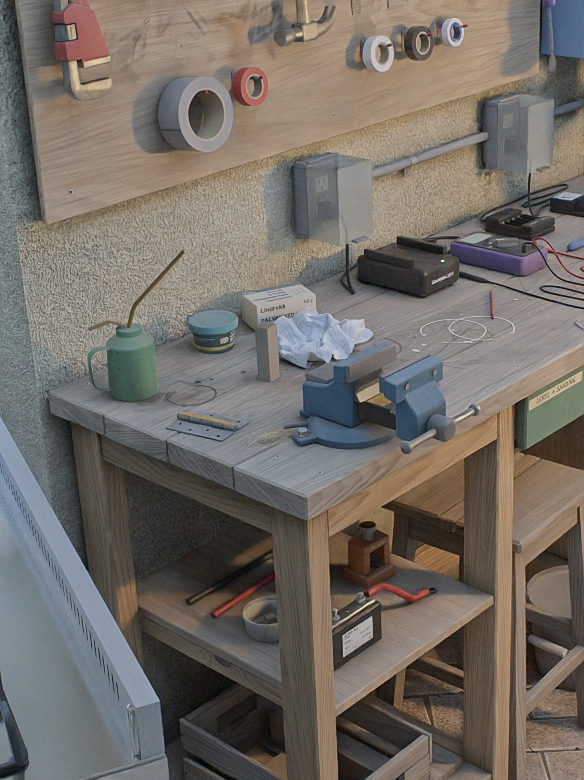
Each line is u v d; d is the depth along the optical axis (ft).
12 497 5.990
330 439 6.399
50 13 6.499
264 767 7.491
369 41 8.021
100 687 4.784
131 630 7.686
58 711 4.671
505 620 7.740
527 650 9.944
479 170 9.534
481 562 7.599
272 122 7.753
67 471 7.468
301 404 6.867
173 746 8.466
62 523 7.532
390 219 8.949
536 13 9.336
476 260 8.603
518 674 8.133
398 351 7.433
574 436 9.816
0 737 4.557
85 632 4.936
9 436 6.209
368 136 8.589
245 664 7.154
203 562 8.077
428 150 8.967
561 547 10.237
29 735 4.560
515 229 9.080
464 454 7.029
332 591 7.725
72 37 6.391
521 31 9.262
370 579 7.704
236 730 8.252
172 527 8.163
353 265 8.698
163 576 7.955
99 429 6.944
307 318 7.676
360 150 8.562
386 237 8.964
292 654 6.596
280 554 6.409
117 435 6.838
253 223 8.034
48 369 7.201
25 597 5.338
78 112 6.758
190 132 7.042
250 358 7.438
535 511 8.043
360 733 8.392
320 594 6.417
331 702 6.697
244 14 7.398
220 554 8.151
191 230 7.685
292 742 6.832
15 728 4.412
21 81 6.636
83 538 7.666
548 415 7.408
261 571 7.955
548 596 9.795
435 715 9.320
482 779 8.059
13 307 7.073
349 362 6.271
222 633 7.397
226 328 7.455
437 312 7.952
